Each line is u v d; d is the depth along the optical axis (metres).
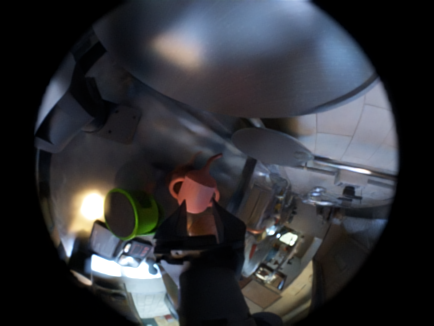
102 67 0.075
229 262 0.061
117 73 0.106
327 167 0.262
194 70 0.095
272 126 0.253
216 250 0.063
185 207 0.140
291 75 0.058
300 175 0.503
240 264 0.063
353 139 0.096
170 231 0.078
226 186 0.348
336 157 0.186
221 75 0.093
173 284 0.137
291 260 3.338
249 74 0.079
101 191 0.126
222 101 0.138
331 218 0.606
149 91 0.165
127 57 0.071
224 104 0.143
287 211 1.346
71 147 0.071
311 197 0.938
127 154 0.161
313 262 0.751
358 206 0.326
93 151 0.111
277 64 0.056
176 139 0.223
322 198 0.813
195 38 0.053
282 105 0.097
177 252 0.058
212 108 0.164
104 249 0.103
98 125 0.100
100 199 0.123
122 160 0.156
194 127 0.246
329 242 0.845
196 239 0.073
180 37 0.052
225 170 0.334
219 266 0.059
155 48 0.064
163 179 0.216
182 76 0.108
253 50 0.053
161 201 0.217
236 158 0.359
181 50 0.068
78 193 0.084
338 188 0.343
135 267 0.146
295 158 0.202
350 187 0.145
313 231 1.287
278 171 0.458
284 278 1.971
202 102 0.156
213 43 0.056
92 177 0.112
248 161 0.446
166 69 0.099
